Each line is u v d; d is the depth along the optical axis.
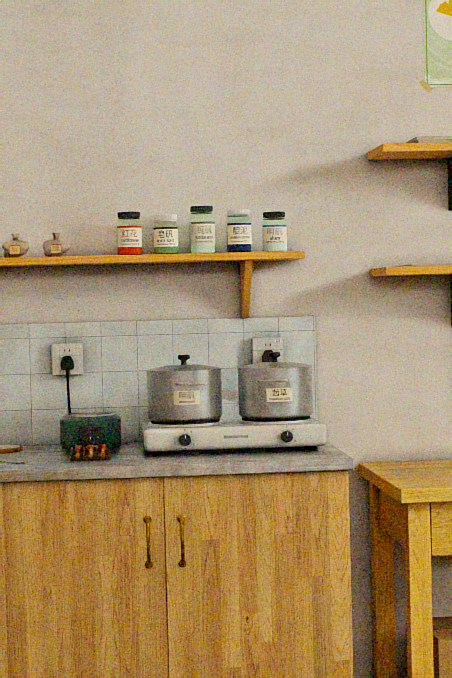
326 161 4.380
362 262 4.396
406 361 4.414
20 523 3.739
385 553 4.342
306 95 4.371
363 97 4.384
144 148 4.338
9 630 3.744
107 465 3.753
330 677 3.810
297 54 4.366
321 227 4.384
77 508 3.749
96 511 3.753
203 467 3.751
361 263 4.396
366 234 4.395
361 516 4.415
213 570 3.779
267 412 4.003
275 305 4.380
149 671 3.774
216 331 4.360
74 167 4.324
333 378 4.398
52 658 3.754
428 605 3.848
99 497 3.753
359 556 4.418
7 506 3.736
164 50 4.336
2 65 4.301
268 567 3.790
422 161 4.402
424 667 3.851
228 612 3.785
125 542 3.761
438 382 4.423
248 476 3.780
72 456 3.878
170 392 3.985
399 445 4.418
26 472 3.717
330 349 4.395
